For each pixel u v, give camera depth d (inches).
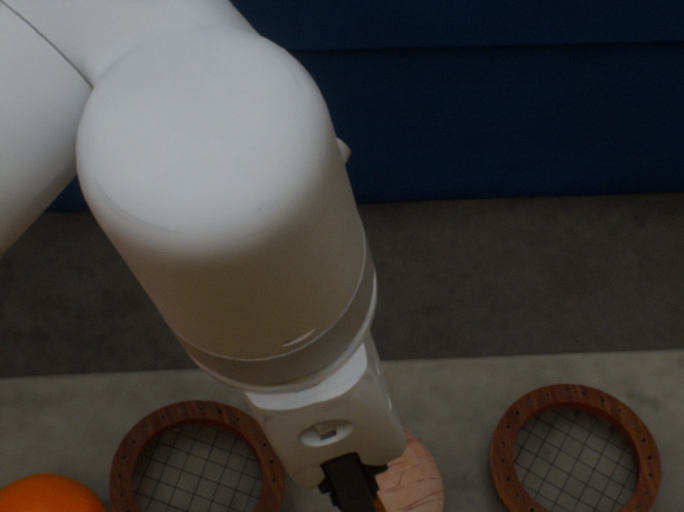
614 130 75.89
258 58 18.43
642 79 72.70
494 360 36.85
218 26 18.80
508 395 36.40
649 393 36.71
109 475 33.51
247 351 21.12
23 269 75.95
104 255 76.68
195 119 18.17
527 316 76.72
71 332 74.42
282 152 17.98
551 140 76.13
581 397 35.29
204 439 35.27
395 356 75.05
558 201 80.30
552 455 35.72
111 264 76.45
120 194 18.04
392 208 79.32
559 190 79.87
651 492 34.24
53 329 74.43
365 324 22.94
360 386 22.98
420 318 76.21
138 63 18.57
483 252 78.40
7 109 18.86
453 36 68.31
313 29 67.11
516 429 34.74
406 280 77.24
